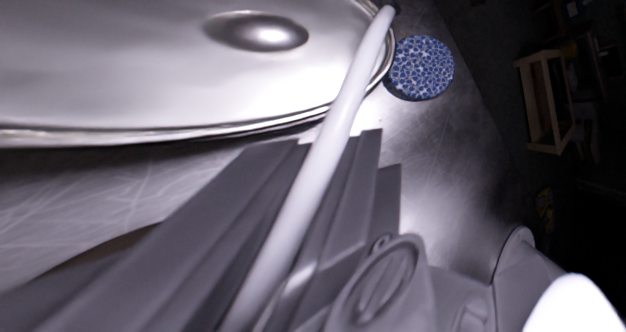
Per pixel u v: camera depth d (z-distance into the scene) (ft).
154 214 0.369
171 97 0.212
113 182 0.359
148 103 0.207
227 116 0.224
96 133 0.196
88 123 0.196
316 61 0.266
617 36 7.315
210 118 0.219
